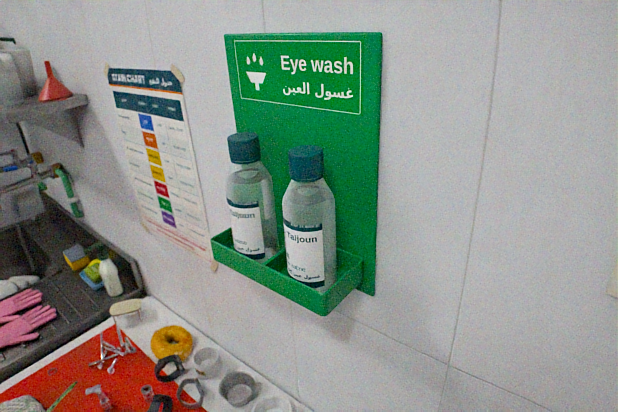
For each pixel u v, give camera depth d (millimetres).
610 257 342
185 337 962
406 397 604
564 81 317
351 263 552
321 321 670
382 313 567
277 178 591
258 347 858
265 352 846
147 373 899
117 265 1228
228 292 849
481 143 386
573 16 294
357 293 585
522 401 465
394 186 471
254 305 798
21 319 1033
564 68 313
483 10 338
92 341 991
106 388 853
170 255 974
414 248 487
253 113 570
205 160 712
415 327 536
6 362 914
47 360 933
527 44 325
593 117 312
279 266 569
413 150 437
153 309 1116
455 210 432
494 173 389
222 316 915
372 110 442
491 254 423
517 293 419
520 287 415
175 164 784
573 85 313
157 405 752
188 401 828
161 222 931
